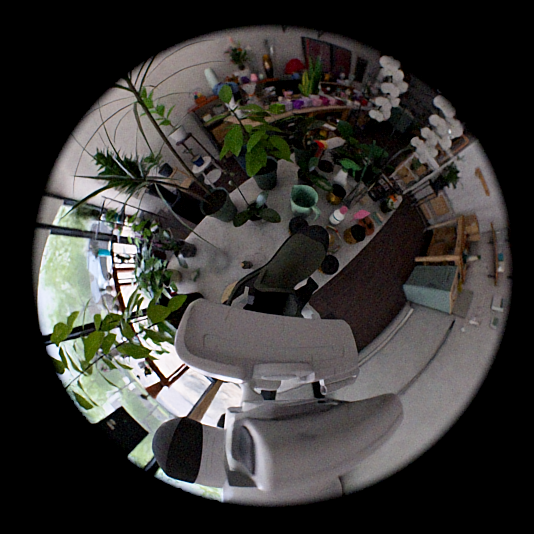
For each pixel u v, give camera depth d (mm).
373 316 1191
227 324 101
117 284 458
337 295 1268
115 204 659
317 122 274
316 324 126
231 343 88
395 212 1121
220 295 652
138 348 156
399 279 1129
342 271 1261
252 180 629
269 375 75
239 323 105
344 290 1257
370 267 1209
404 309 998
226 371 58
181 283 695
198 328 86
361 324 1216
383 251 1176
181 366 748
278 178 609
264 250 620
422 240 1020
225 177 1447
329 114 1029
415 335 603
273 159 461
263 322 114
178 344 62
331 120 738
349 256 564
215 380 1004
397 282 1135
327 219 578
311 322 127
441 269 493
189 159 1112
